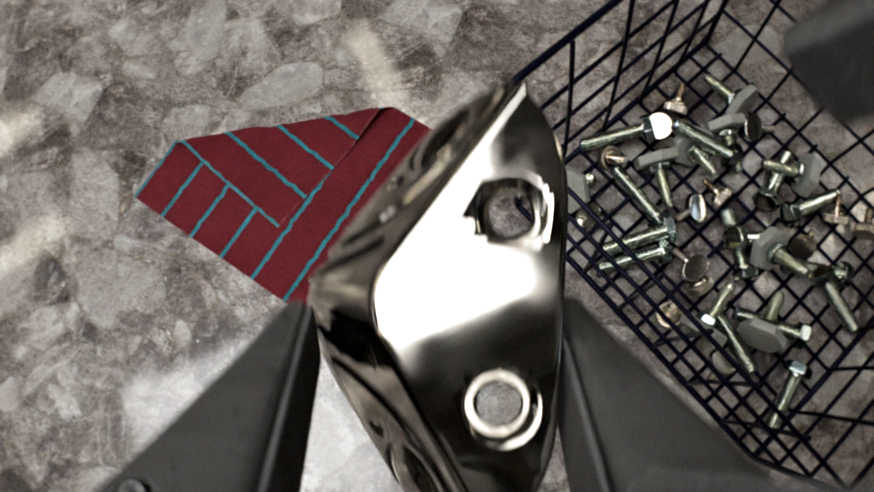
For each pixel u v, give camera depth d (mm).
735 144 499
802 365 464
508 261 97
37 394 496
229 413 86
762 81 556
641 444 80
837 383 482
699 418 83
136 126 559
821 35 67
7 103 571
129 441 485
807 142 536
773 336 454
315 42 576
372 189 535
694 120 543
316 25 581
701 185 530
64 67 579
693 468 75
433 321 96
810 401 480
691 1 580
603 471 77
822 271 475
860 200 523
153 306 514
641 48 567
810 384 483
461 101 556
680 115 548
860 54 66
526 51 568
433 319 96
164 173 544
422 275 97
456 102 556
